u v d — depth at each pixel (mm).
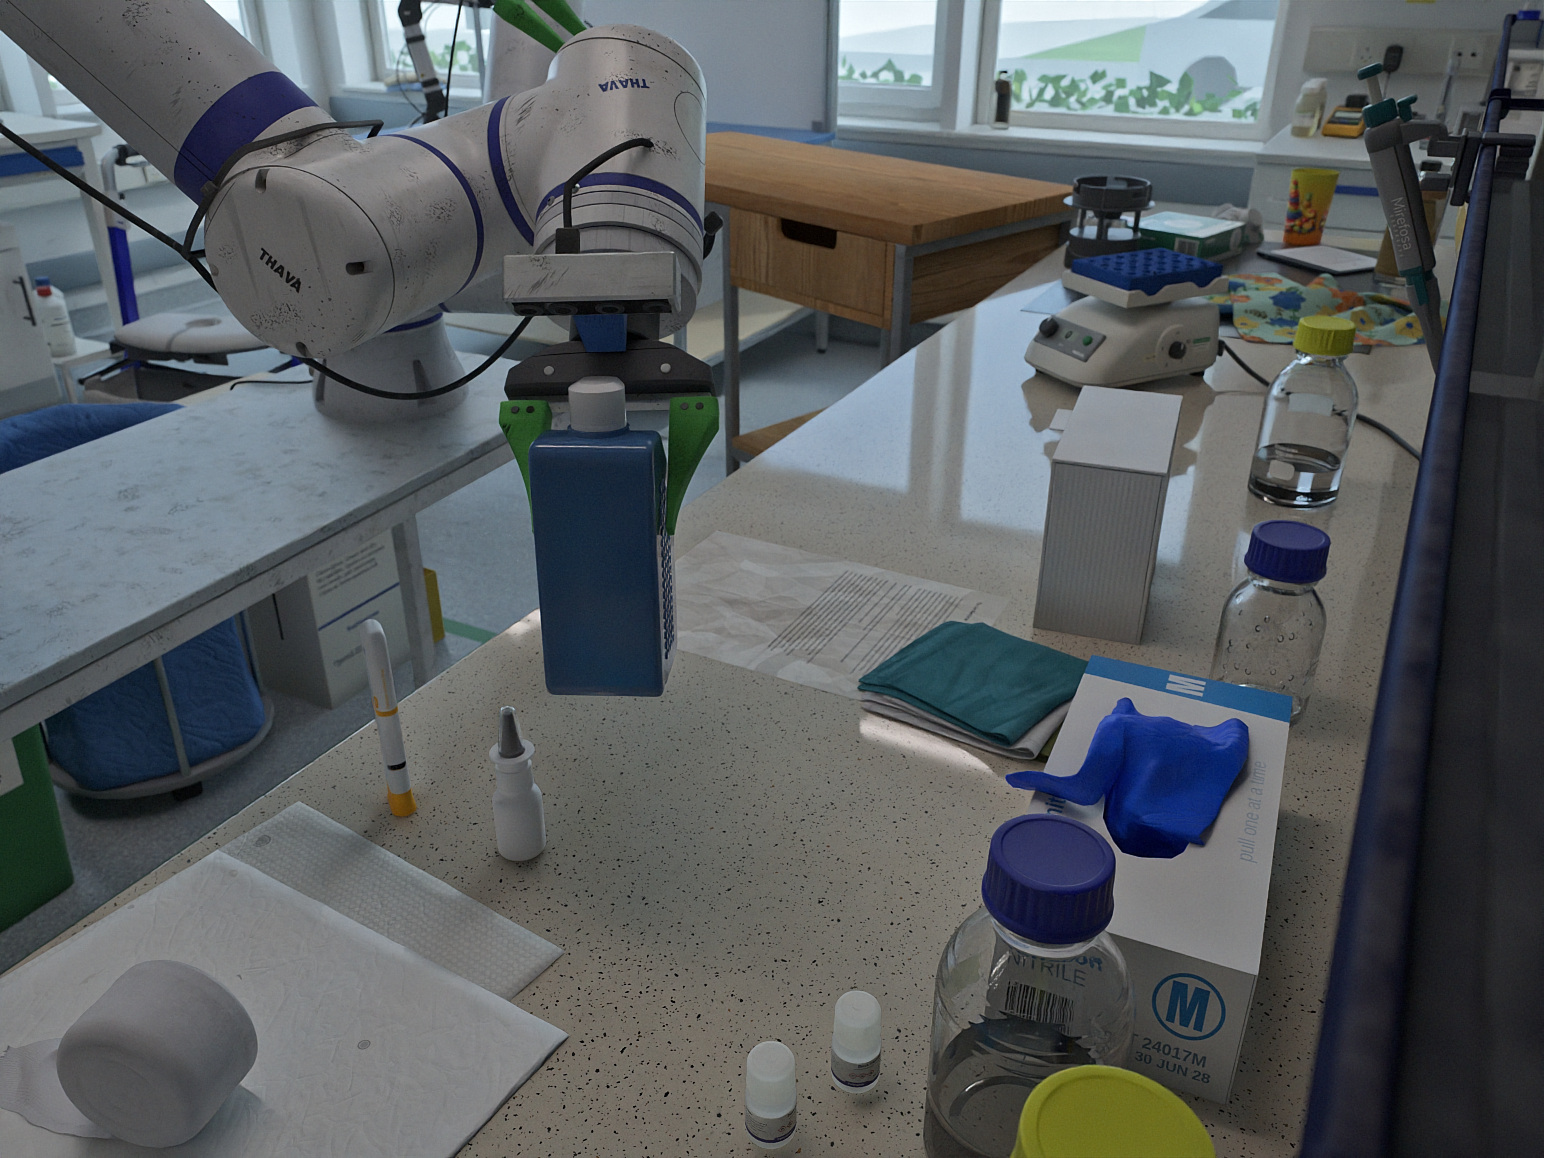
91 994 675
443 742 886
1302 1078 629
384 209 651
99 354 4080
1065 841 514
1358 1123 151
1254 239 2319
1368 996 169
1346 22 3705
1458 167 842
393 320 681
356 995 673
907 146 4451
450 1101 613
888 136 4489
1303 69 3756
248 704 2285
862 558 1149
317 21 5496
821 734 895
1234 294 1923
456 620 2873
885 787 840
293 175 623
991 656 968
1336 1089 156
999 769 858
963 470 1340
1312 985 684
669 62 744
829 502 1263
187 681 2191
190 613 1179
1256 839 660
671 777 849
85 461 1464
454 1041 646
